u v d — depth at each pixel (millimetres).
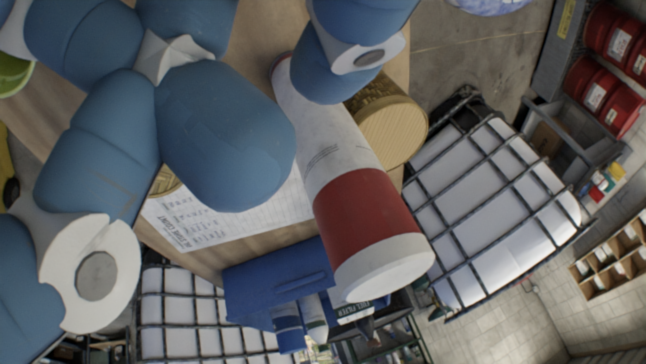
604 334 1699
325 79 55
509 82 1665
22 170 927
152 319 1274
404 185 1634
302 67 57
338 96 63
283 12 215
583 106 1377
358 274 109
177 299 1460
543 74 1541
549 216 1027
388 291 139
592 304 1915
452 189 1438
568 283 2313
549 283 2676
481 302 1093
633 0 781
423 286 3075
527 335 2679
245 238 480
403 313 1519
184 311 1439
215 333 1477
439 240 1392
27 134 185
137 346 1165
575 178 1499
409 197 1612
